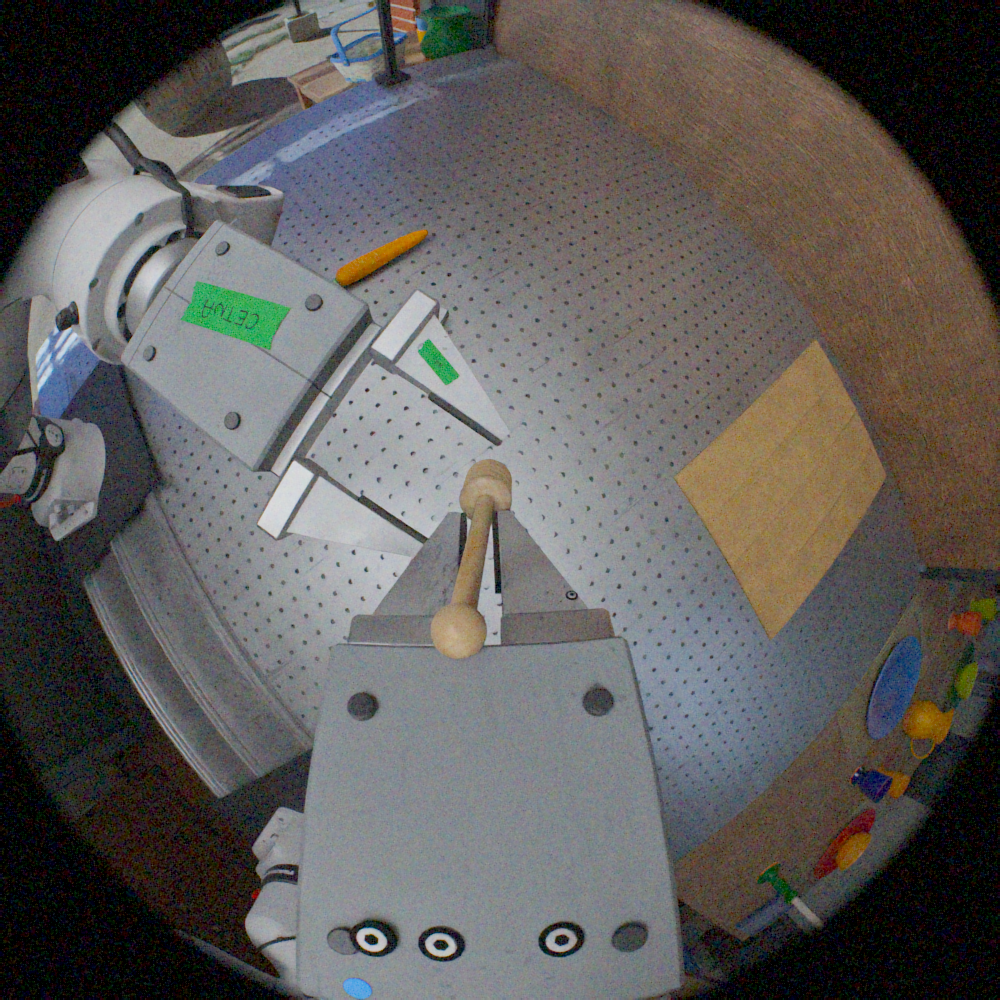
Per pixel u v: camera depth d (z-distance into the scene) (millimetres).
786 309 542
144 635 449
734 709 494
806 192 372
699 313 527
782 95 258
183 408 115
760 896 574
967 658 646
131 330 116
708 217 545
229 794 416
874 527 529
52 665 813
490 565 487
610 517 499
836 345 528
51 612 947
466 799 61
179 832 949
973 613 560
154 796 984
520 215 521
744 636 501
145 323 109
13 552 833
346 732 71
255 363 119
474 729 73
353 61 530
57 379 457
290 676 468
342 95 527
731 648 499
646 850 51
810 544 512
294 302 120
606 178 537
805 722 500
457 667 84
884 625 521
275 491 134
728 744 490
